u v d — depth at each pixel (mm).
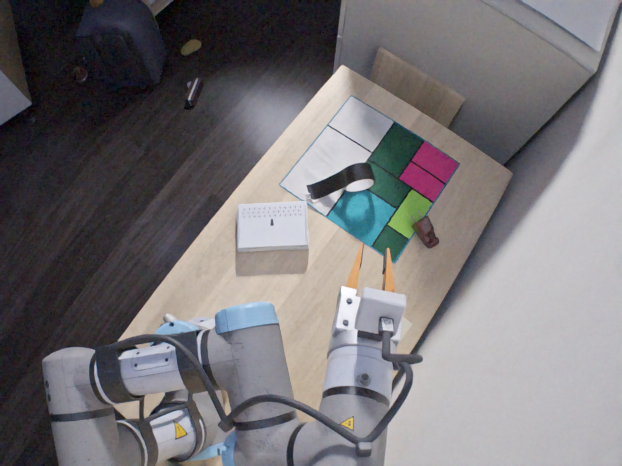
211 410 588
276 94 1815
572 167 599
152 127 1755
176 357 372
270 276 836
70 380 375
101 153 1714
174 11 1962
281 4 1981
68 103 1790
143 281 1559
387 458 560
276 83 1833
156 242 1605
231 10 1964
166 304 813
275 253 850
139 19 1499
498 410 375
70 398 369
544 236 555
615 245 349
